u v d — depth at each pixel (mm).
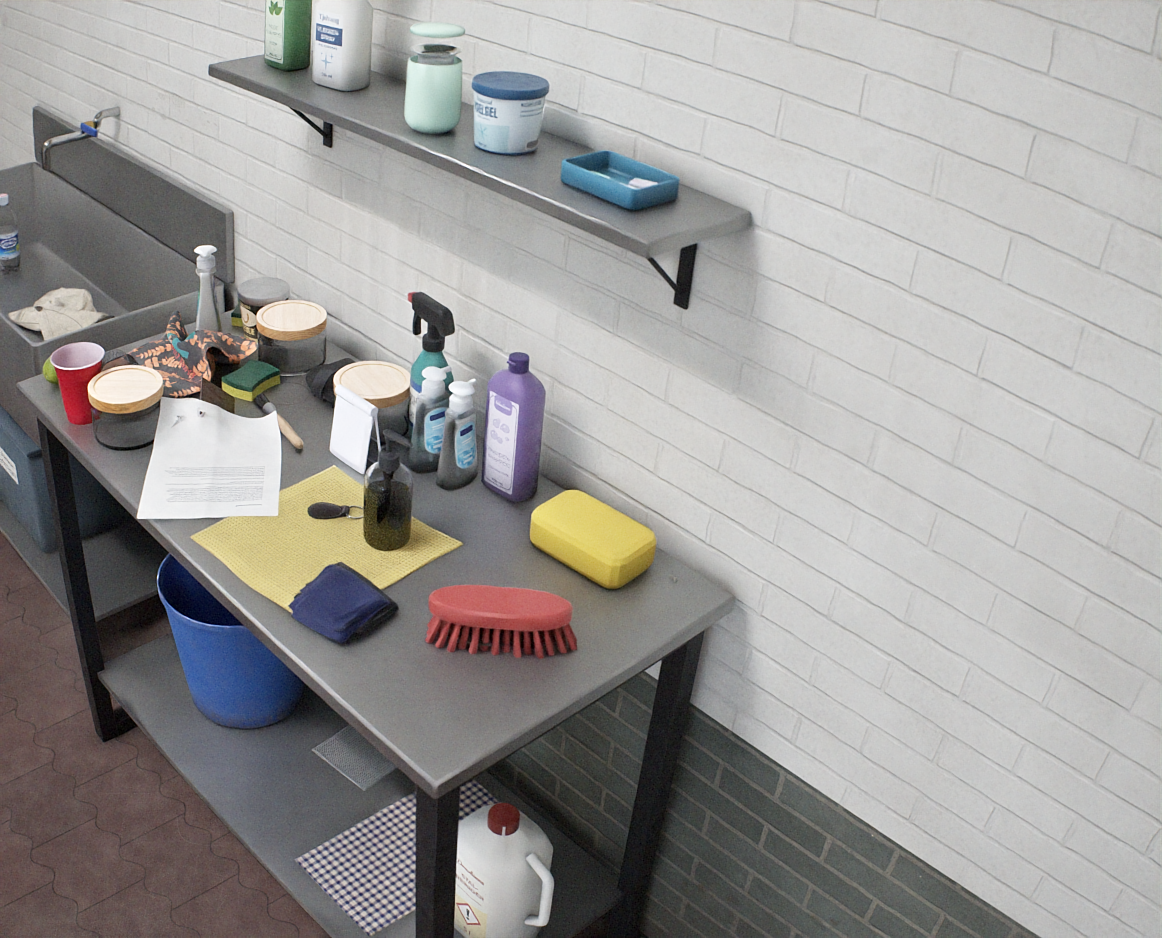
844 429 1525
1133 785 1360
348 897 2018
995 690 1479
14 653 2710
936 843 1633
